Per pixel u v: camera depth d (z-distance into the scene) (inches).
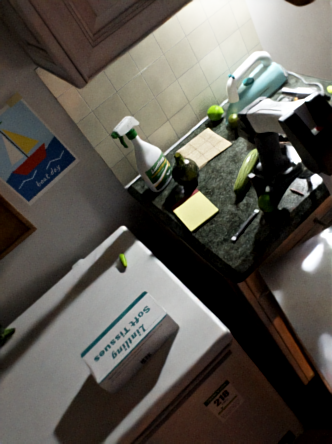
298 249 44.67
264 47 64.31
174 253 70.34
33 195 53.05
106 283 52.54
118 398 41.44
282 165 42.91
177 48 55.95
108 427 39.88
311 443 61.71
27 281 57.27
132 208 62.20
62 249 58.36
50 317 52.71
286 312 40.56
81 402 42.88
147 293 44.98
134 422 39.19
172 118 59.66
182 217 50.65
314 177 46.49
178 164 52.40
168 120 59.43
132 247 54.87
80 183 56.06
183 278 73.81
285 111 32.57
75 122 52.16
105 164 57.03
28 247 55.45
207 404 44.38
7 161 49.72
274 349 62.32
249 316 57.31
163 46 54.75
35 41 37.69
